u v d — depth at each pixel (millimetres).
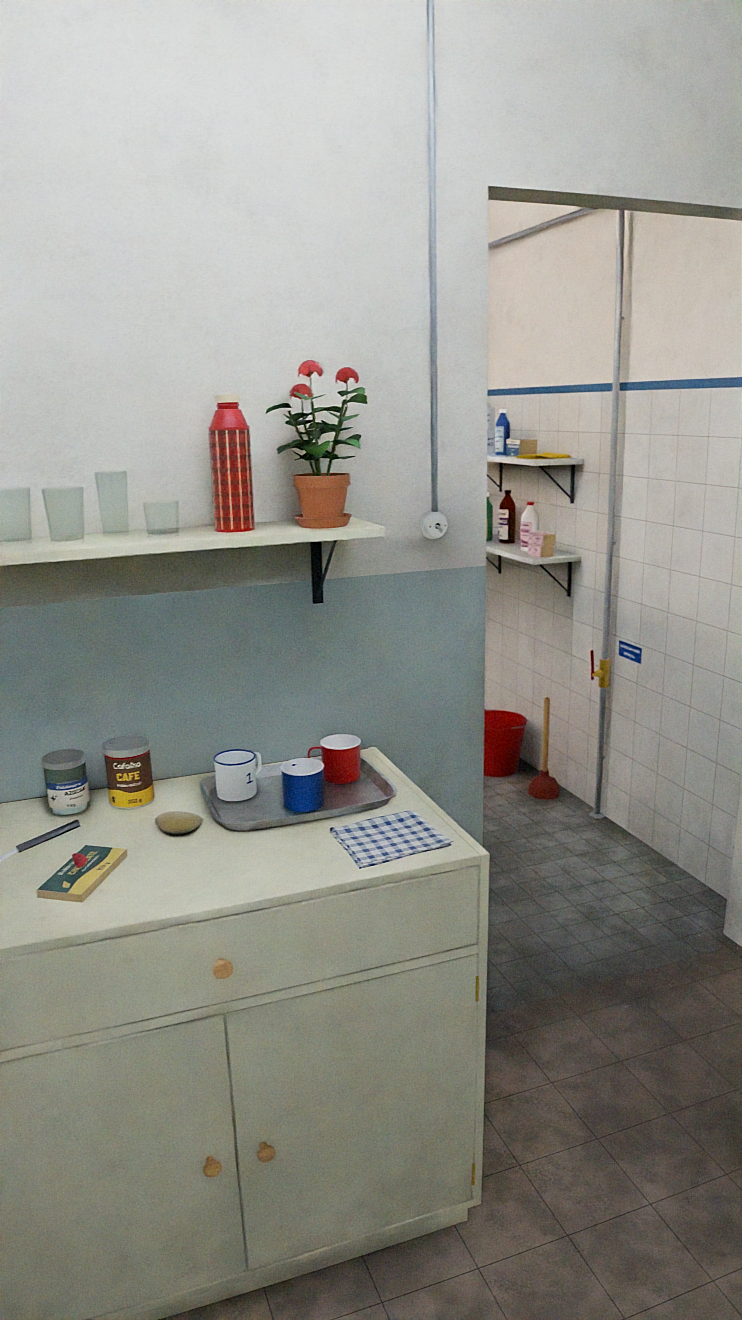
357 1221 1660
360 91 1721
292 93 1680
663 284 2969
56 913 1391
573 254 3428
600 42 1859
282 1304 1640
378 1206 1669
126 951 1367
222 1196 1540
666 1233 1765
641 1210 1822
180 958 1401
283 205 1725
